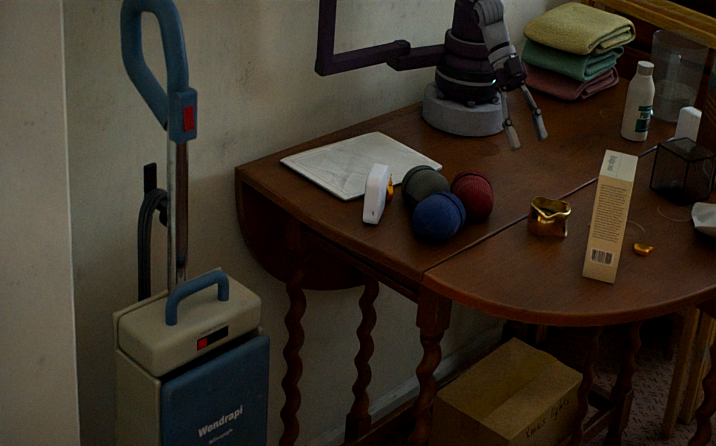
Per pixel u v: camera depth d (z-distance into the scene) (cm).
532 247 168.1
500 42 172.6
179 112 145.5
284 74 190.3
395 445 248.7
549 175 192.1
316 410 231.0
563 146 204.3
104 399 182.1
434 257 162.4
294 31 188.8
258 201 189.1
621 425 249.9
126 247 175.1
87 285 171.3
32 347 122.3
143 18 162.8
